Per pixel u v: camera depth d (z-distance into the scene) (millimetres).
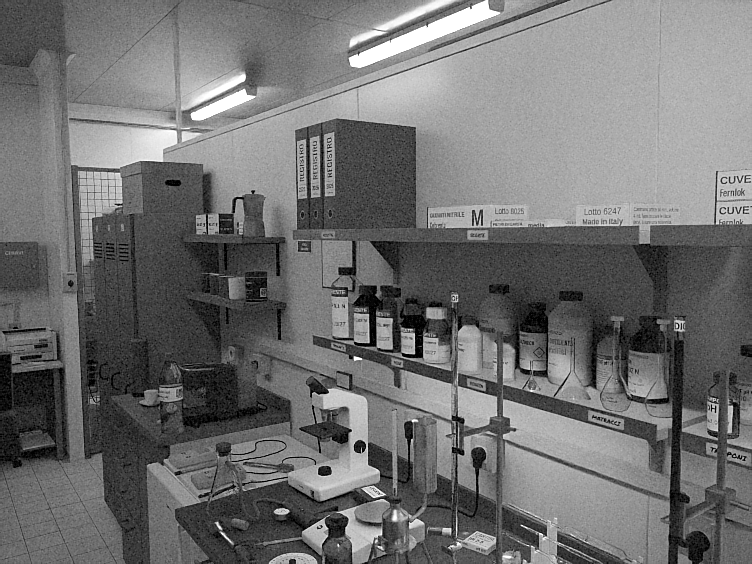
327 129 1823
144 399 2955
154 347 3201
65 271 4677
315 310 2542
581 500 1526
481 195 1747
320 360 2530
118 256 3325
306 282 2591
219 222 2977
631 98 1363
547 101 1547
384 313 1798
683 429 1099
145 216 3138
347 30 4156
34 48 4492
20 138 5073
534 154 1588
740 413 1120
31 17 3846
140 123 6834
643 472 1362
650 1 1317
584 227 1116
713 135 1226
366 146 1846
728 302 1219
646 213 1176
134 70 5131
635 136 1360
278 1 3618
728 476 1237
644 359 1250
